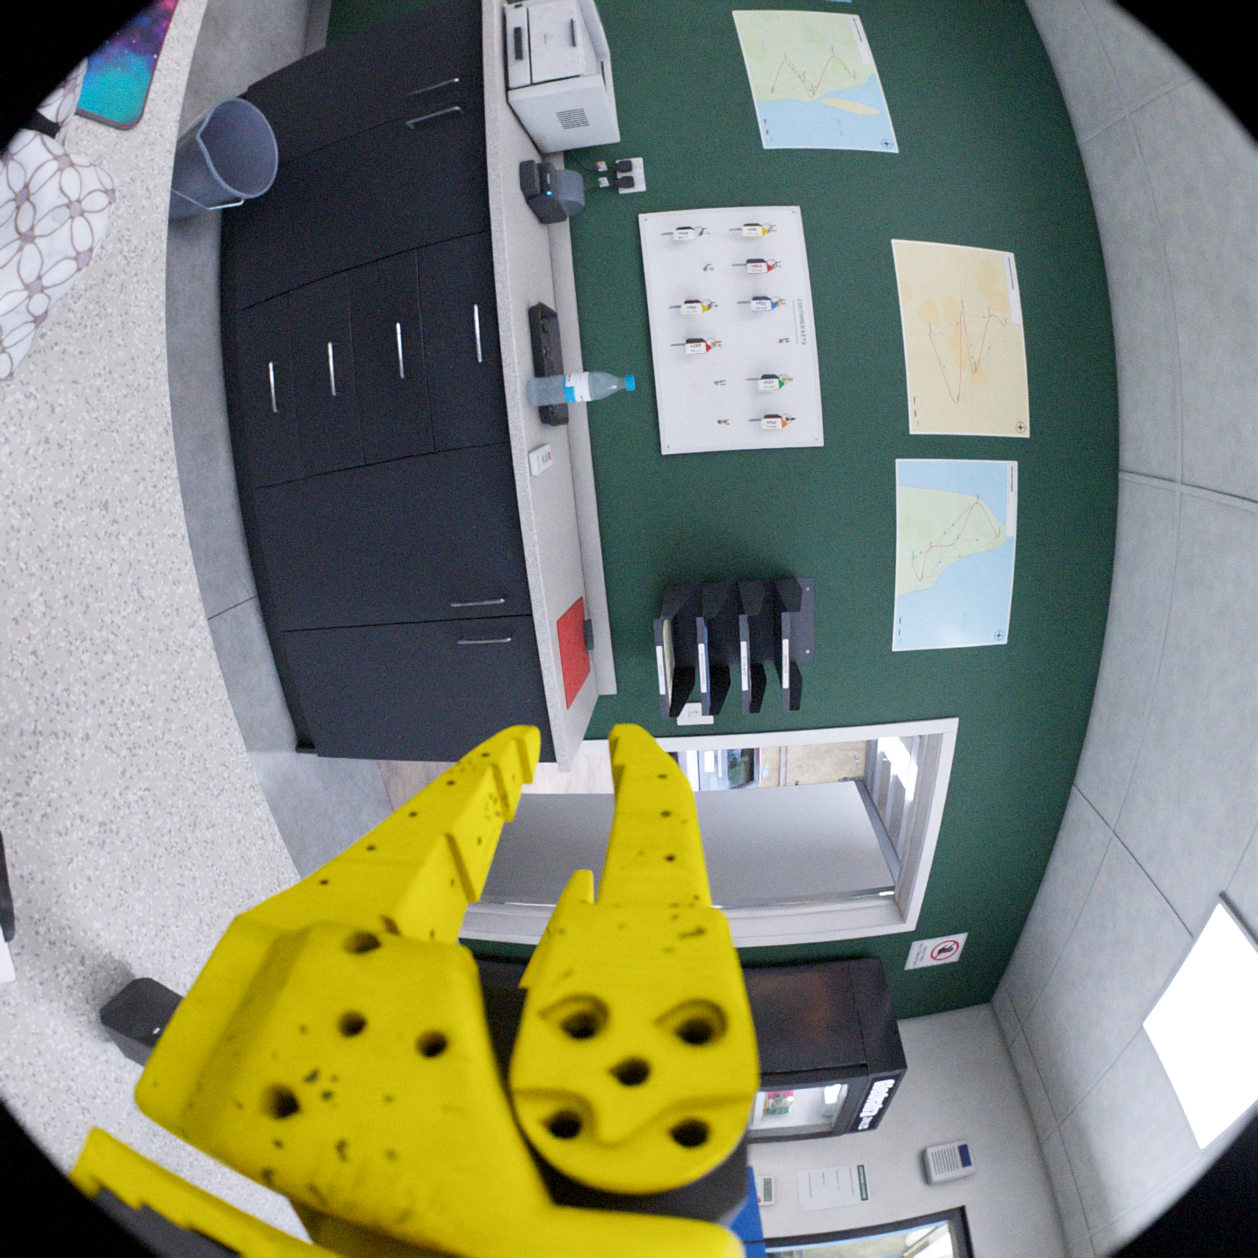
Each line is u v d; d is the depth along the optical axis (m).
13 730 0.167
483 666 1.445
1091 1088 1.258
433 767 2.597
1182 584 1.228
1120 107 0.829
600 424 1.655
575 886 0.157
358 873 0.076
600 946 0.053
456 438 1.272
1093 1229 0.808
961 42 1.058
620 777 0.104
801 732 1.889
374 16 1.183
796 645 1.804
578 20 0.918
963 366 1.474
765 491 1.669
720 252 1.443
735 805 3.099
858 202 1.352
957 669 1.775
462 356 1.209
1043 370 1.435
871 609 1.745
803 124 1.280
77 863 0.193
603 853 2.801
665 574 1.779
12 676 0.170
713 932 0.054
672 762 0.103
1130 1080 1.064
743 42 1.188
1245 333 0.764
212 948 0.277
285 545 1.399
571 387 1.227
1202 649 1.145
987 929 2.133
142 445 0.257
